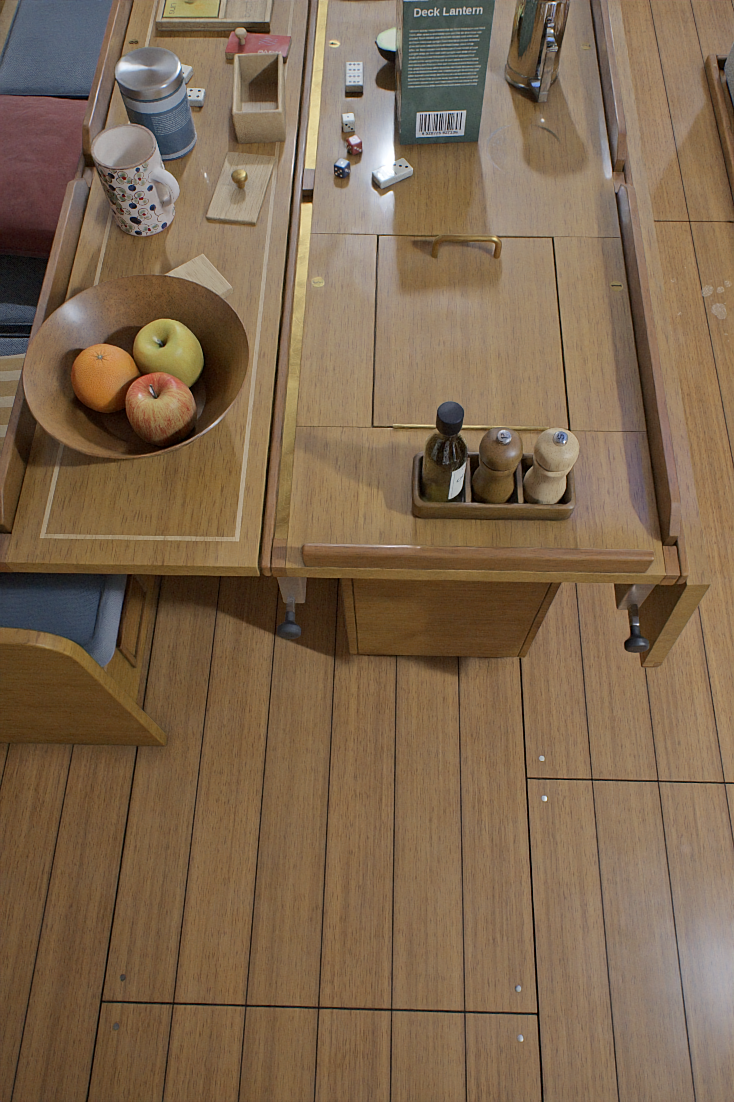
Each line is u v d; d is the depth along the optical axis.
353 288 1.083
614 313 1.063
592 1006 1.372
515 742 1.555
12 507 0.945
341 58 1.273
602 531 0.933
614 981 1.387
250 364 1.034
